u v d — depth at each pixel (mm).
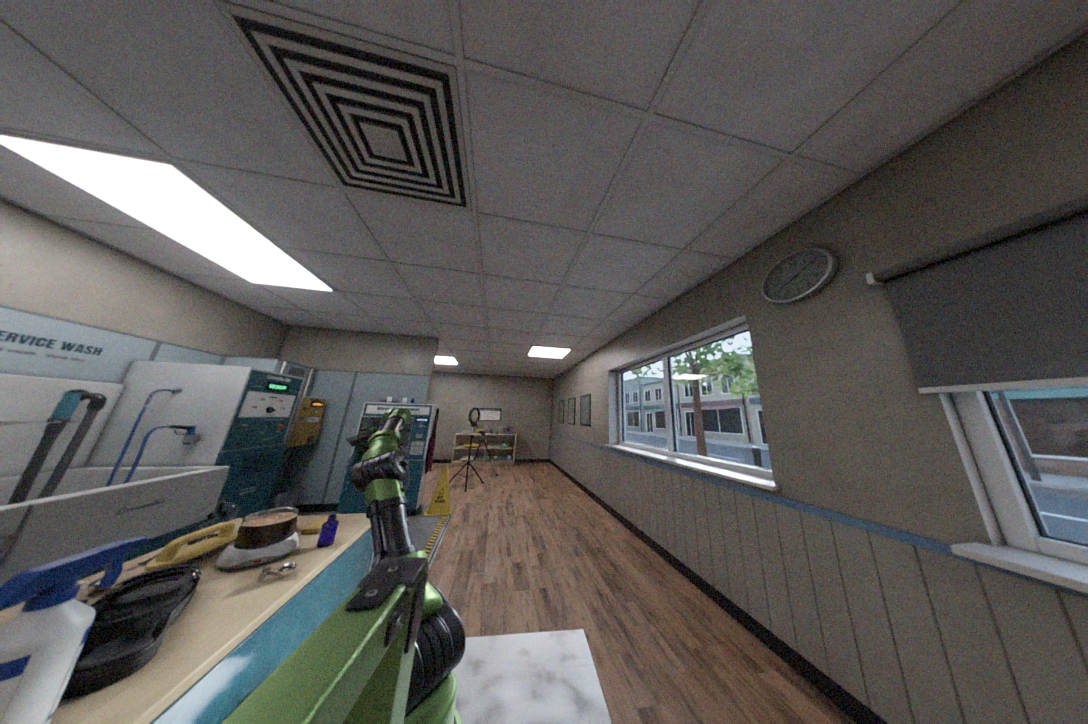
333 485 2892
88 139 1037
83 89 870
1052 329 677
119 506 1301
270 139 1018
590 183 1170
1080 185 671
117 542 350
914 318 910
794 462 1237
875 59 750
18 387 1420
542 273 1909
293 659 108
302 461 2888
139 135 1012
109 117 956
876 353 1005
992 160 801
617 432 3289
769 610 1269
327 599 660
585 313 2610
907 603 866
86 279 1638
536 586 1664
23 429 1449
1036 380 687
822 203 1236
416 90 850
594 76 804
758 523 1364
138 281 1868
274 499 2370
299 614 560
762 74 789
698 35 713
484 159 1074
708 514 1674
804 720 950
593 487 3542
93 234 1612
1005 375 734
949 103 847
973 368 785
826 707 996
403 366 3370
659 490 2177
